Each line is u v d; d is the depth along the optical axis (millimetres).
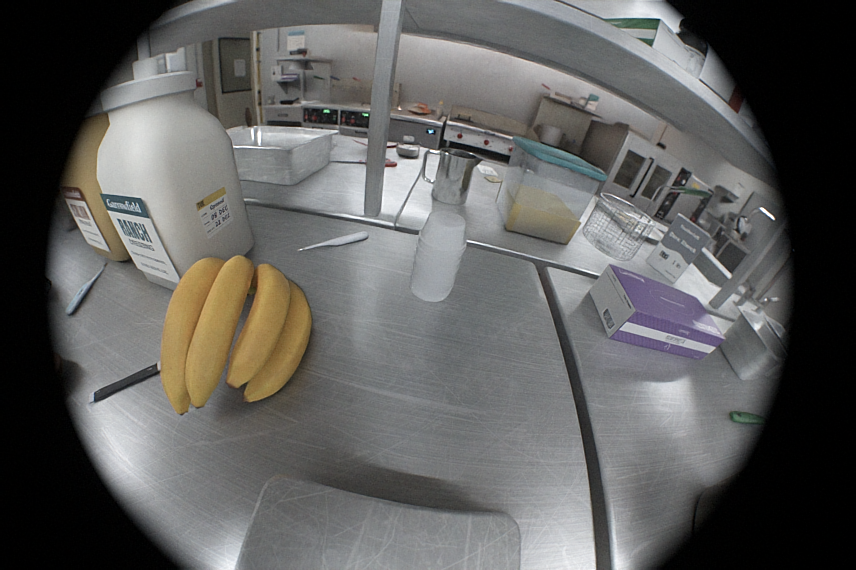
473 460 200
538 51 414
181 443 154
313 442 190
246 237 328
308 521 113
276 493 121
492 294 377
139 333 214
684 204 2030
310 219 455
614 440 220
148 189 165
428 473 187
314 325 283
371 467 184
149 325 226
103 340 188
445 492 176
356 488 169
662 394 271
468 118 2480
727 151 371
